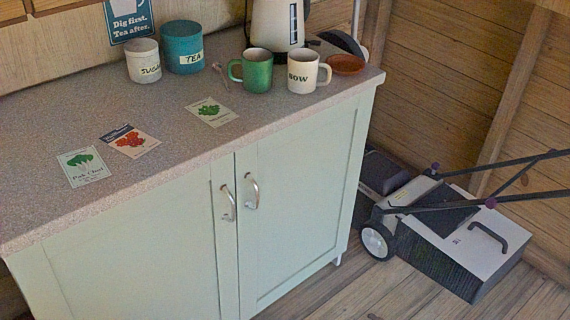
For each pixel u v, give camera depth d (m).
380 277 1.874
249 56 1.220
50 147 1.010
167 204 1.068
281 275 1.605
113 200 0.920
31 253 0.882
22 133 1.042
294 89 1.218
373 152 2.059
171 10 1.329
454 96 2.001
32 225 0.842
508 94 1.740
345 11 1.946
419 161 2.292
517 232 1.772
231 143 1.059
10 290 1.542
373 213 1.875
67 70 1.218
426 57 2.030
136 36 1.297
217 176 1.119
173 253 1.169
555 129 1.730
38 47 1.140
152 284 1.176
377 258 1.919
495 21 1.741
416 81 2.117
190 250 1.207
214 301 1.406
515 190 1.960
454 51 1.917
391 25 2.100
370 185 1.961
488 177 2.022
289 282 1.654
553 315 1.776
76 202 0.891
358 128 1.436
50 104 1.132
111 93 1.181
